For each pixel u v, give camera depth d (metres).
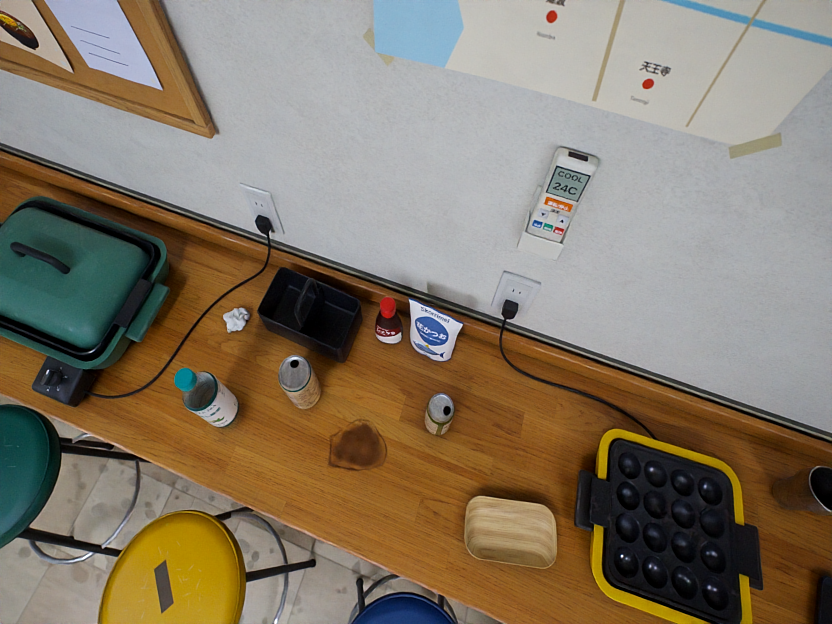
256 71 0.600
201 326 0.957
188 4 0.552
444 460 0.846
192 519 1.039
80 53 0.673
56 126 0.923
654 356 0.814
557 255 0.637
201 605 0.964
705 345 0.733
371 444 0.857
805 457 0.851
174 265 1.019
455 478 0.833
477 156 0.583
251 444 0.856
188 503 1.644
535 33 0.422
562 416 0.881
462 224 0.706
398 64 0.514
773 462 0.847
